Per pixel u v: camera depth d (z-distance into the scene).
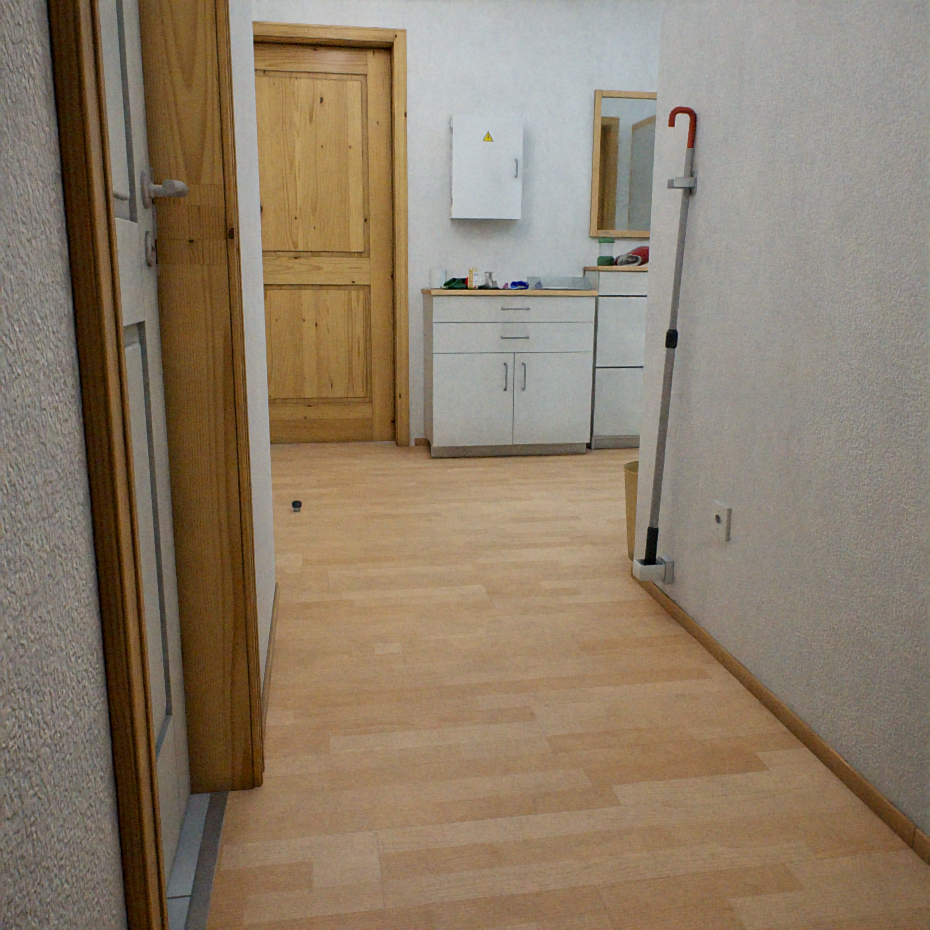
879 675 1.555
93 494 0.533
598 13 4.503
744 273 2.000
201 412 1.464
